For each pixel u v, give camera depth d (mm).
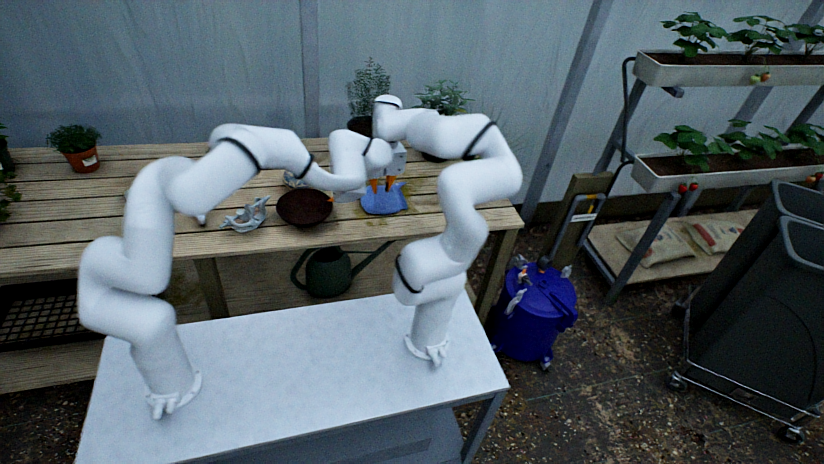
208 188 802
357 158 1033
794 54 2115
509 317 1876
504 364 2069
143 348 890
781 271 1553
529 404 1935
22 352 1617
